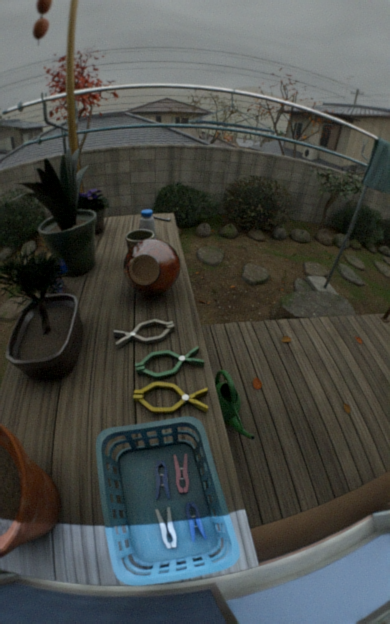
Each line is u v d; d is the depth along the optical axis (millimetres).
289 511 896
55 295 474
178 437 376
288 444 1130
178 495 309
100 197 798
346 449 1107
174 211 3251
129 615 387
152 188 3499
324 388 1375
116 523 233
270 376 1412
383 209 4250
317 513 881
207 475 292
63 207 485
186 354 476
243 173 3528
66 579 194
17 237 2847
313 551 751
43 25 164
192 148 3093
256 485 984
